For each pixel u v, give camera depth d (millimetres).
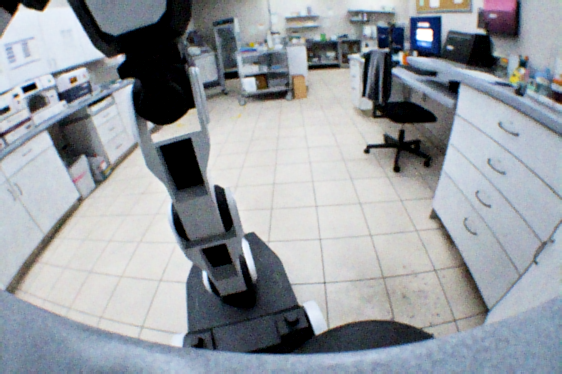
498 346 89
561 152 380
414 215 1400
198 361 122
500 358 83
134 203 1946
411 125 2544
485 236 786
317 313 818
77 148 2398
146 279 1273
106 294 1188
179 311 1089
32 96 1473
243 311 895
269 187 1867
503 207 674
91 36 314
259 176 2016
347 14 5745
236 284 845
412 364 101
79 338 131
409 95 2605
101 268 1360
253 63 3760
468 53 890
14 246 1221
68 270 1356
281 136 2635
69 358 116
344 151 2186
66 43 1859
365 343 352
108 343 130
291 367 115
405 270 1100
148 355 124
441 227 1274
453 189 1044
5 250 1134
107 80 3019
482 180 803
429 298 942
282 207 1655
